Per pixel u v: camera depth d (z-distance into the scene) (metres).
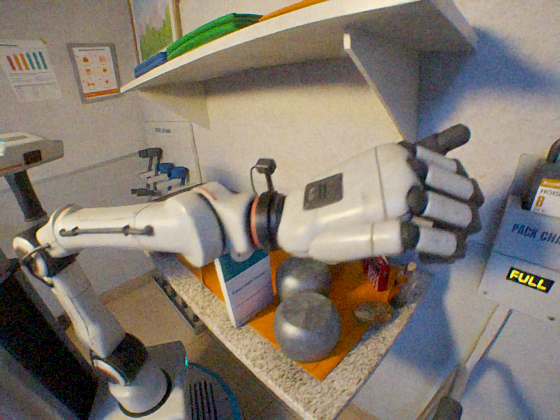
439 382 0.613
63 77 1.197
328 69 0.560
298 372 0.369
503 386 0.480
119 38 1.329
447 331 0.553
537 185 0.297
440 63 0.388
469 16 0.330
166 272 0.621
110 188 1.570
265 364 0.386
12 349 0.432
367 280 0.546
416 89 0.421
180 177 1.222
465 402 0.567
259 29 0.288
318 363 0.377
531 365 0.425
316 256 0.231
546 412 0.430
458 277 0.498
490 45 0.326
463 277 0.489
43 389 0.479
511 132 0.347
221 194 0.287
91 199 1.497
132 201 1.703
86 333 0.489
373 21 0.225
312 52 0.442
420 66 0.416
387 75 0.331
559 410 0.411
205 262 0.278
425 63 0.407
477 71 0.352
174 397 0.647
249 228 0.264
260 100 0.759
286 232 0.244
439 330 0.570
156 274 1.945
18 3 0.998
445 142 0.230
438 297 0.549
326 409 0.309
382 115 0.511
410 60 0.377
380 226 0.192
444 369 0.589
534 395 0.438
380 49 0.302
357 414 0.971
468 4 0.325
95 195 1.510
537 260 0.311
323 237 0.223
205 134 1.066
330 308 0.387
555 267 0.297
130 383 0.573
